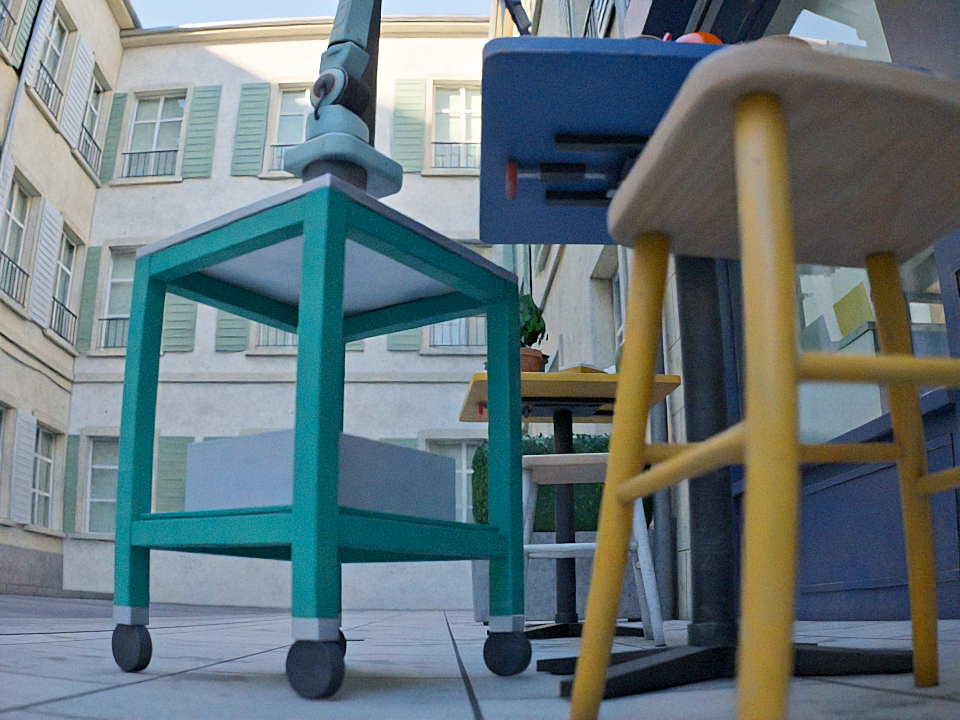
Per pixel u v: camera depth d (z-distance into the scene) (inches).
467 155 555.80
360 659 65.48
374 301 58.48
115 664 48.59
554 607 164.85
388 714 32.78
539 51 39.56
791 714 27.99
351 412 517.97
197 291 52.11
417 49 575.98
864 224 29.30
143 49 572.73
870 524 96.56
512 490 51.82
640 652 46.84
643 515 81.04
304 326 40.85
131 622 44.61
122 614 44.93
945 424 80.12
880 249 31.45
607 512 29.72
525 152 49.26
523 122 45.98
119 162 550.22
